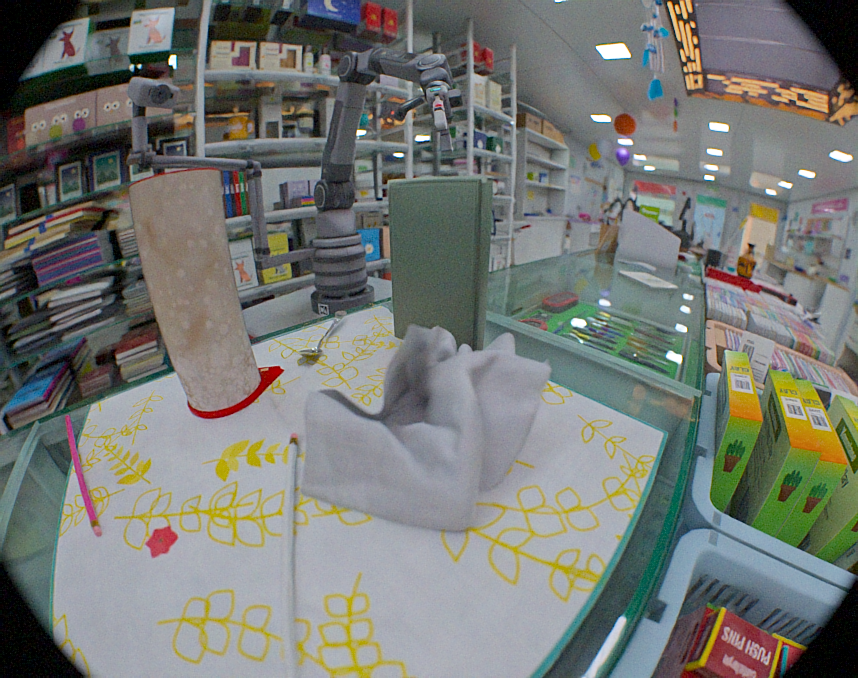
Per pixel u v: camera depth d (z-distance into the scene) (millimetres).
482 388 217
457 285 331
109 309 707
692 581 142
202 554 131
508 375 212
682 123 2111
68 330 567
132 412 241
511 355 220
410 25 982
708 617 101
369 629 110
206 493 175
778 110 976
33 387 498
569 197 4432
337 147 665
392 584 135
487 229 291
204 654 76
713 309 570
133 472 173
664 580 128
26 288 448
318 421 182
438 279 342
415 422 245
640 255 1064
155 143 694
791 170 1872
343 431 181
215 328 232
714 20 992
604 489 188
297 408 277
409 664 94
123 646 57
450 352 269
